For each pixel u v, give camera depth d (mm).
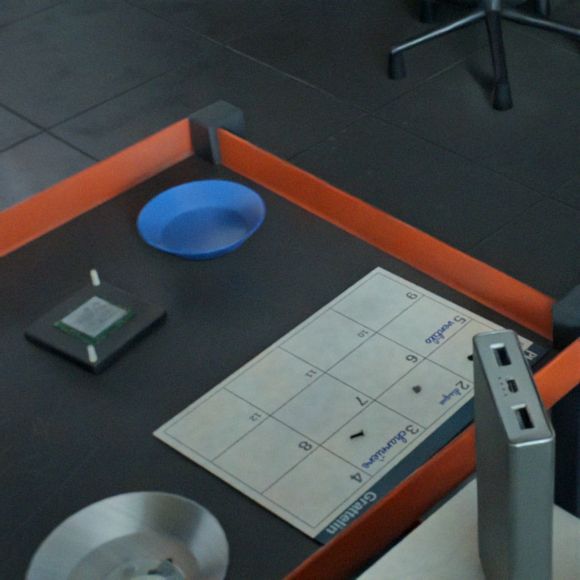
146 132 2623
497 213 2369
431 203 2399
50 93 2757
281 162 1016
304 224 1003
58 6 3078
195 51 2886
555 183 2439
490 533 566
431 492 771
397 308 917
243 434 823
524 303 893
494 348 534
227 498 784
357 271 955
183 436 823
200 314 921
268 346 892
